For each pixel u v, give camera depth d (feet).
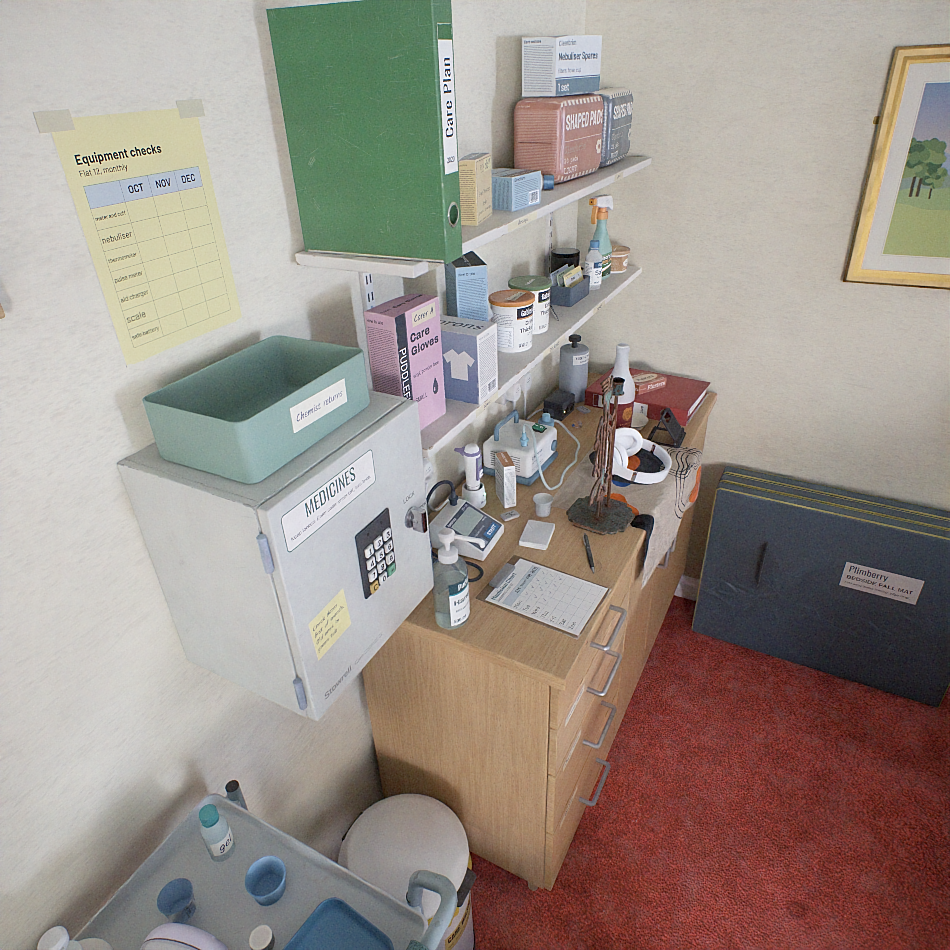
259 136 3.144
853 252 5.813
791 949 5.109
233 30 2.900
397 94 2.857
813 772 6.348
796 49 5.409
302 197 3.308
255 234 3.249
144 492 2.854
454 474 5.697
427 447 3.668
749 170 5.963
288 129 3.161
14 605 2.602
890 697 7.041
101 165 2.524
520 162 4.986
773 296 6.354
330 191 3.224
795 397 6.694
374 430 3.018
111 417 2.790
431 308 3.634
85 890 3.206
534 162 4.927
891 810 6.004
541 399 7.120
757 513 6.814
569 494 5.459
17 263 2.347
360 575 3.150
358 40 2.818
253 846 3.385
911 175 5.415
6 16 2.161
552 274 5.639
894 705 6.954
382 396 3.322
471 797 5.009
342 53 2.875
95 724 3.051
